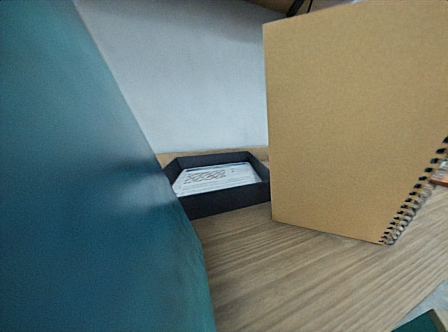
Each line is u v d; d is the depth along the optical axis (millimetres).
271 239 177
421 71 86
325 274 136
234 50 362
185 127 402
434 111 94
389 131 107
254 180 331
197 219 215
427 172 113
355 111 107
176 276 64
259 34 366
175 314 53
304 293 121
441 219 210
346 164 131
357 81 98
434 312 175
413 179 119
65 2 57
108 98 60
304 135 129
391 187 129
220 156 452
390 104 99
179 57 329
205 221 210
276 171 161
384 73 92
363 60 92
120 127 61
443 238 176
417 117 98
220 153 448
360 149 120
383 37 84
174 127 391
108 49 285
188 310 65
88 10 256
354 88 101
